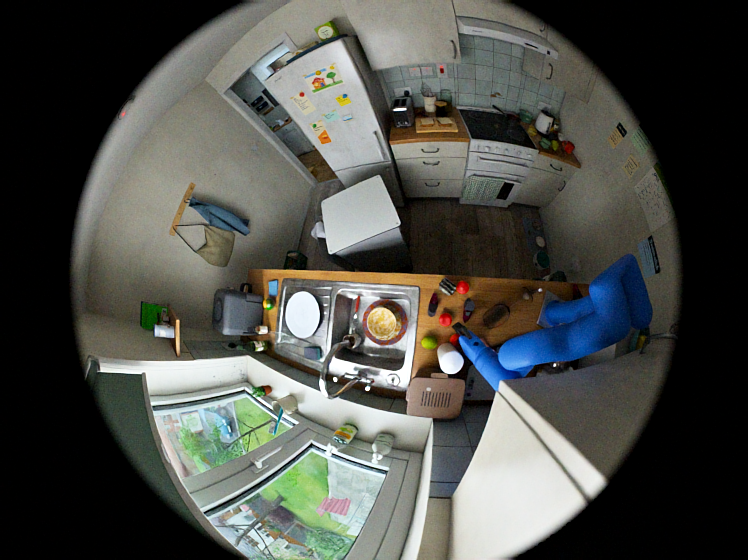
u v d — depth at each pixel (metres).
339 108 0.726
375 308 0.958
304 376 0.787
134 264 0.365
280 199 1.831
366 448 0.493
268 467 0.269
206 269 1.048
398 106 0.851
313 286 0.934
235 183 1.188
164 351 0.379
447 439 0.368
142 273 0.443
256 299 0.970
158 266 0.588
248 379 0.797
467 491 0.112
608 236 0.412
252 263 1.565
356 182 1.504
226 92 0.559
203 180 0.845
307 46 0.324
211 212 0.956
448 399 0.479
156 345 0.364
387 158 1.169
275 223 1.822
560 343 0.197
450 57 0.382
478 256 1.534
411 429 0.508
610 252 0.410
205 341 0.760
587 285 0.464
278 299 1.005
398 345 0.902
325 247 1.151
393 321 0.897
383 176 1.391
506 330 0.606
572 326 0.192
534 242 1.347
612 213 0.327
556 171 0.735
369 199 0.985
